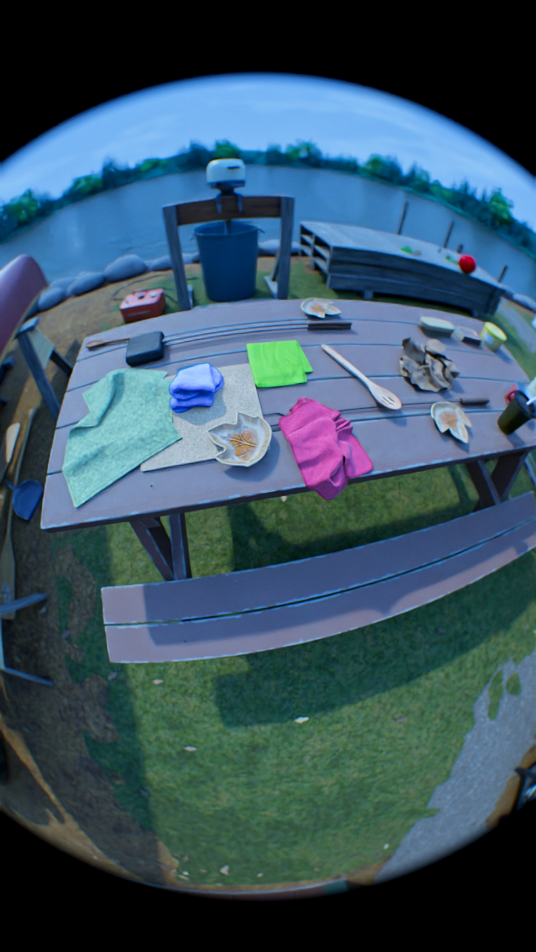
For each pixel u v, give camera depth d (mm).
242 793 748
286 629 722
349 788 740
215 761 832
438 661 1004
